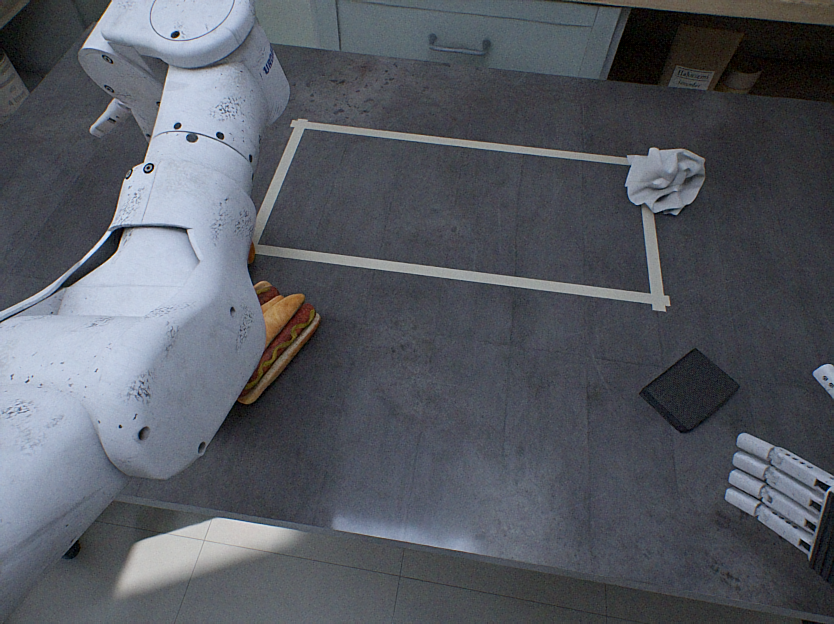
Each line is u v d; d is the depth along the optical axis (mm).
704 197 911
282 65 1087
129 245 372
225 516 640
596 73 1168
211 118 405
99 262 397
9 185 890
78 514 272
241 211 407
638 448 672
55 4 1844
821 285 815
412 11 1129
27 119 979
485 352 741
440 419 687
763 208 899
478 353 740
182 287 337
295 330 703
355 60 1102
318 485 639
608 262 831
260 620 1208
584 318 774
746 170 948
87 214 861
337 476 645
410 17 1140
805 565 604
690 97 1057
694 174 890
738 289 808
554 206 893
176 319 310
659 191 901
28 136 955
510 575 1267
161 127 405
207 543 1291
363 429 677
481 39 1152
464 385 713
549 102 1041
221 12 406
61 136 957
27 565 246
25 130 963
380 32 1175
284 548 1288
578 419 691
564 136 988
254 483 638
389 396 702
